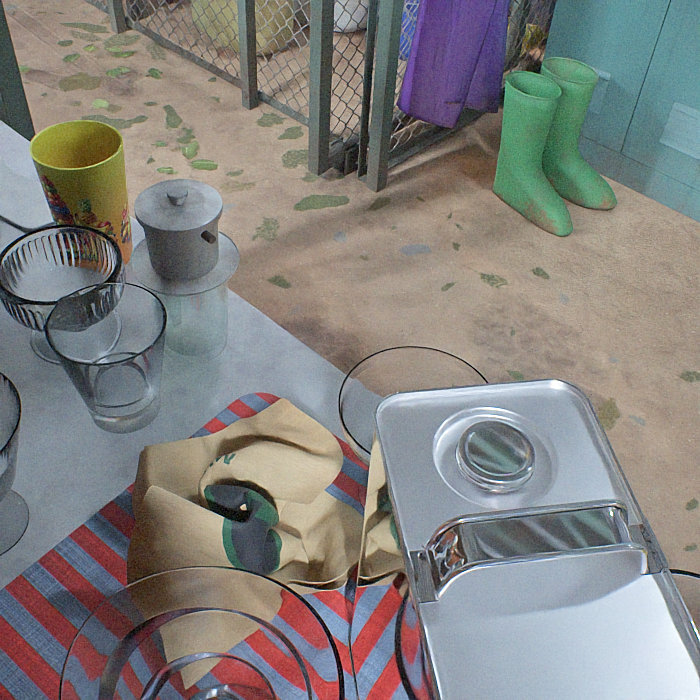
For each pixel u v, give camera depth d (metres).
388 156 2.192
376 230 2.132
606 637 0.316
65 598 0.566
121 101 2.513
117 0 2.745
